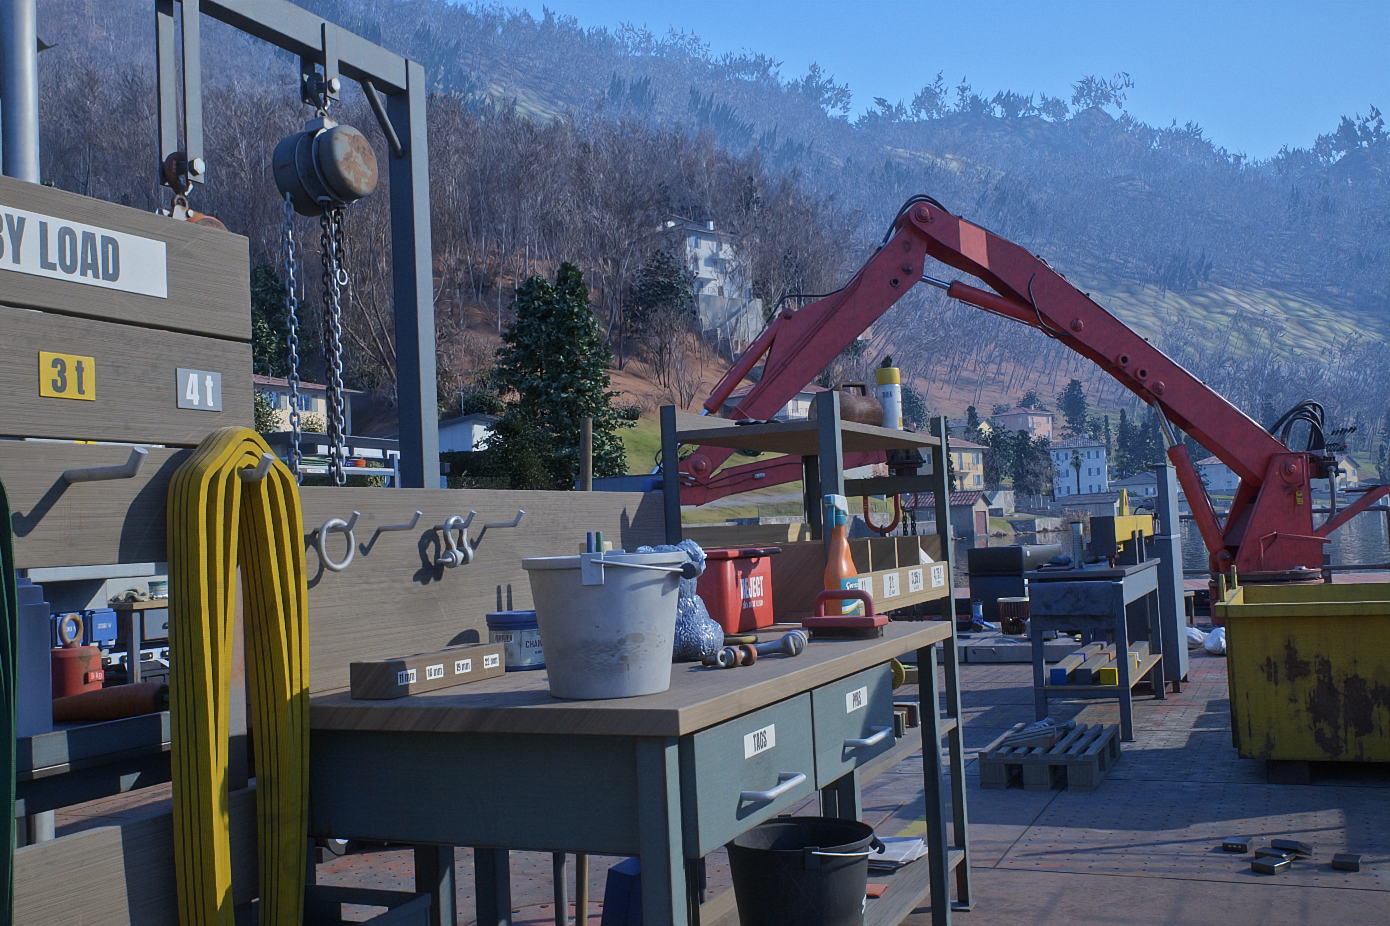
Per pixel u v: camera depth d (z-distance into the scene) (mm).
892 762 3179
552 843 1718
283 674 1709
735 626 2692
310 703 1828
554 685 1749
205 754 1580
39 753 1626
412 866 4534
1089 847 4349
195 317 1721
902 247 11444
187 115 2240
